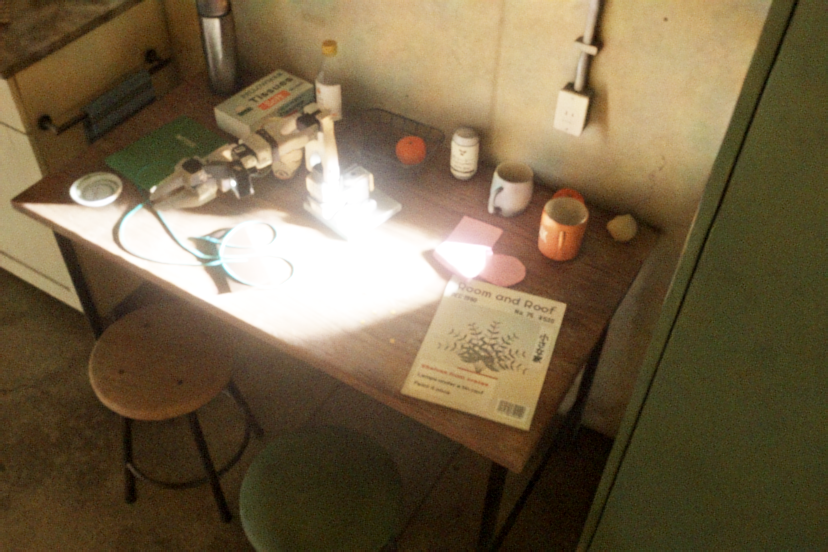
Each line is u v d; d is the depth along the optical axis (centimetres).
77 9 187.5
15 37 178.5
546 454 185.8
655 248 168.1
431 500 200.2
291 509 149.6
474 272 150.1
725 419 115.6
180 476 202.7
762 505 122.5
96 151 174.5
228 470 187.9
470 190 169.2
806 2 76.6
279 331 141.8
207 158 173.4
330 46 167.9
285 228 159.7
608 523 146.9
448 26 161.3
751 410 111.9
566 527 196.3
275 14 183.8
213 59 182.9
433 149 168.5
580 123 154.2
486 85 165.3
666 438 124.6
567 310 147.1
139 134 179.0
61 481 200.9
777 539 125.4
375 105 184.8
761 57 81.9
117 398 165.2
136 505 197.1
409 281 150.9
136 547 189.8
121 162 170.3
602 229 162.1
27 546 189.3
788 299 97.8
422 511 198.1
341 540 145.8
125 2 190.9
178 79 216.6
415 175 170.4
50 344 230.0
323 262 153.6
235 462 189.3
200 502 198.1
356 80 183.2
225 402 218.2
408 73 174.0
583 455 210.1
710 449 121.0
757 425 113.0
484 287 149.6
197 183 127.2
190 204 130.0
